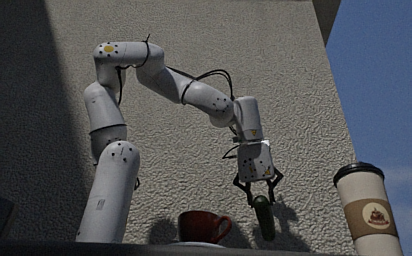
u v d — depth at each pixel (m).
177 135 1.244
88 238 0.652
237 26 1.691
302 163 1.158
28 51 1.580
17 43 1.620
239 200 1.070
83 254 0.413
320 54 1.537
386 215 0.502
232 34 1.649
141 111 1.325
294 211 1.045
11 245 0.423
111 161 0.758
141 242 0.989
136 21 1.731
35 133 1.261
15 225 1.031
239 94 1.379
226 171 1.140
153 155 1.188
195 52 1.562
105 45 0.898
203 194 1.086
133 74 1.468
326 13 2.226
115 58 0.884
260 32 1.655
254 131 0.908
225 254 0.410
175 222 1.027
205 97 0.889
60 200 1.082
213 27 1.689
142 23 1.719
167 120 1.293
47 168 1.161
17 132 1.266
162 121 1.290
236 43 1.602
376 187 0.529
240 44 1.596
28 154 1.200
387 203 0.518
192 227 0.531
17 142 1.235
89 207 0.702
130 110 1.330
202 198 1.077
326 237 0.992
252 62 1.510
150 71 0.942
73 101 1.366
